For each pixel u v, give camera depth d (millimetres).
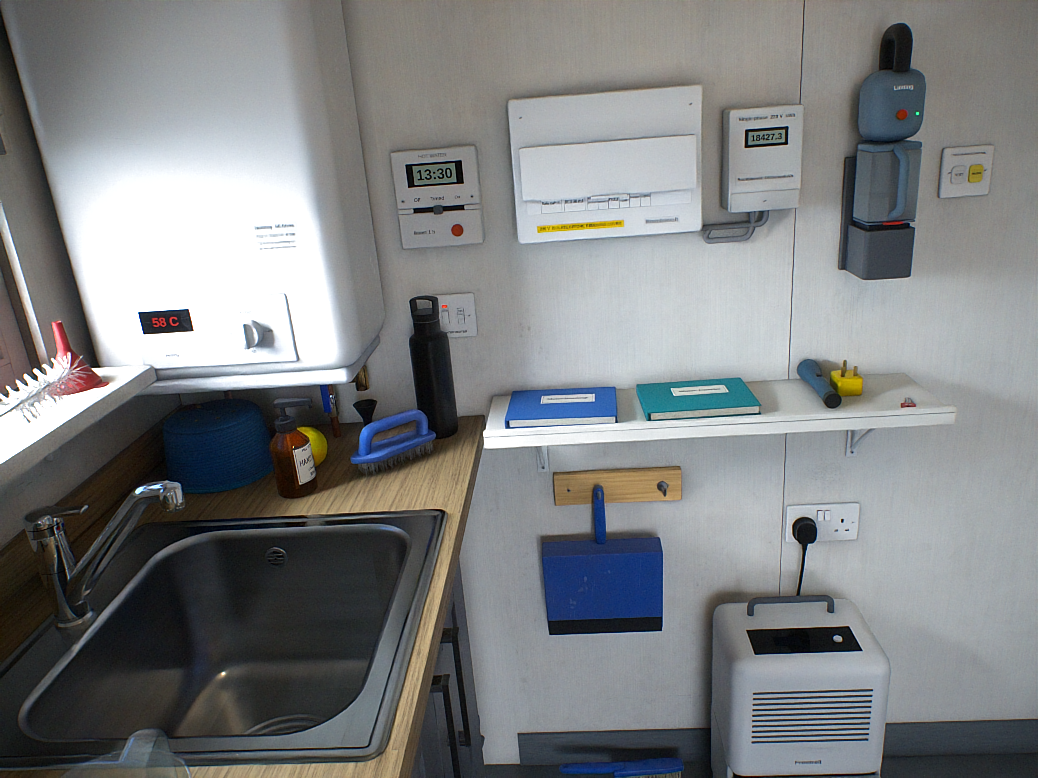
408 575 1052
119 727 1027
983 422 1542
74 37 1110
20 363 1188
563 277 1480
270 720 1169
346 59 1294
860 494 1608
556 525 1665
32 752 799
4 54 1150
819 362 1514
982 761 1797
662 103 1286
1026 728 1781
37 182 1206
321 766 752
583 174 1307
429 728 1000
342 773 742
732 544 1662
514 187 1346
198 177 1170
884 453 1574
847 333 1492
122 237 1206
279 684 1241
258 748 780
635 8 1316
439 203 1398
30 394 1032
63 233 1220
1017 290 1449
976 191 1383
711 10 1312
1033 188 1386
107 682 1011
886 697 1472
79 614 1001
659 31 1326
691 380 1539
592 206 1348
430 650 910
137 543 1193
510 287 1491
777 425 1339
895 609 1699
